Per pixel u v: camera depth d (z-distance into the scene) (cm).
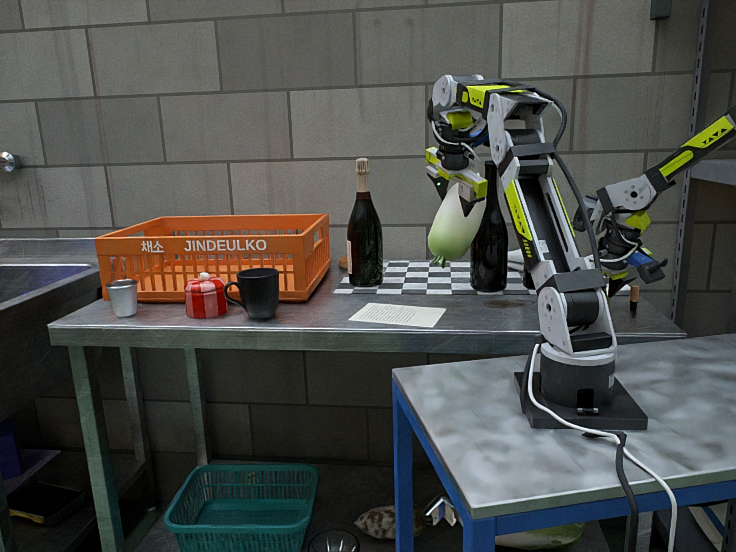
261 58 163.7
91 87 172.2
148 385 195.2
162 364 192.5
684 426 71.0
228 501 169.2
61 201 182.6
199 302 119.8
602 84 153.9
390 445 188.9
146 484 196.4
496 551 147.1
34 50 171.6
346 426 189.3
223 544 152.3
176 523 150.1
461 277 147.2
